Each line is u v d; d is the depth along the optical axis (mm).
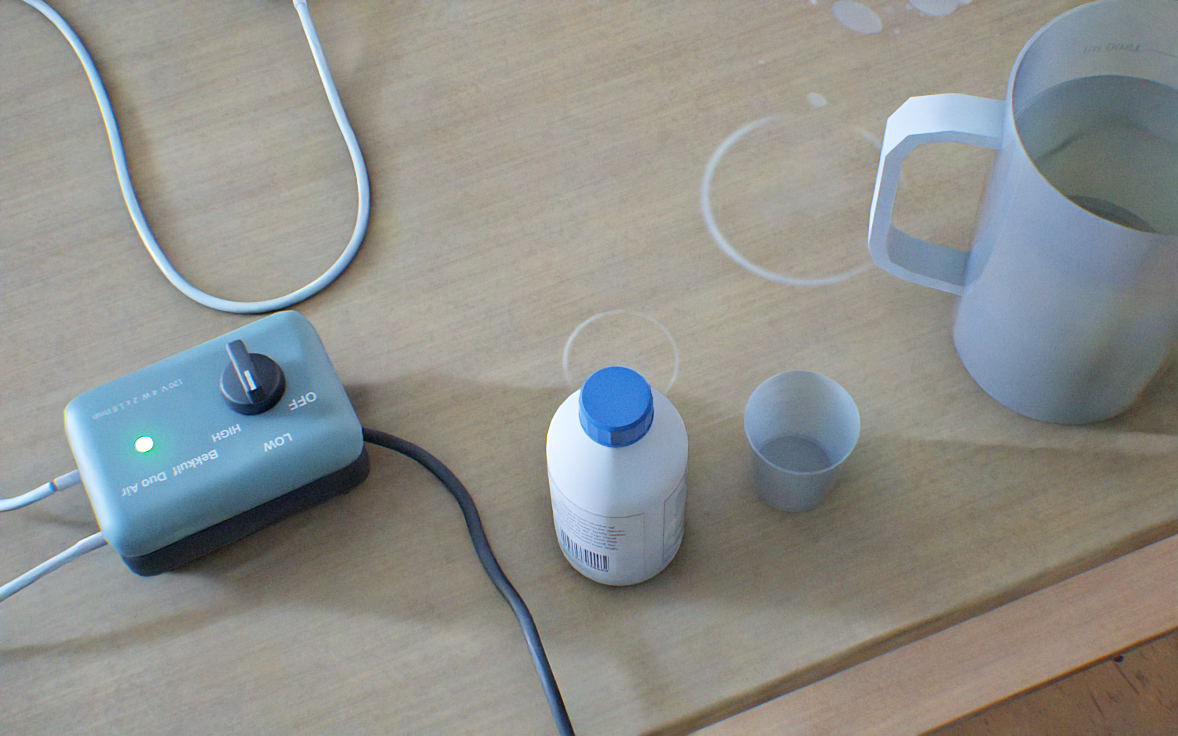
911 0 970
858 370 857
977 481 827
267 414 775
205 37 963
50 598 803
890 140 735
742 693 778
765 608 797
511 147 924
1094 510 819
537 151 923
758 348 863
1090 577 1393
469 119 934
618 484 709
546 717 773
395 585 805
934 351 862
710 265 887
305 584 805
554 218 902
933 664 1359
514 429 843
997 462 832
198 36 963
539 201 907
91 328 873
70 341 870
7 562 812
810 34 959
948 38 957
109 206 909
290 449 768
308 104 940
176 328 873
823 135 926
